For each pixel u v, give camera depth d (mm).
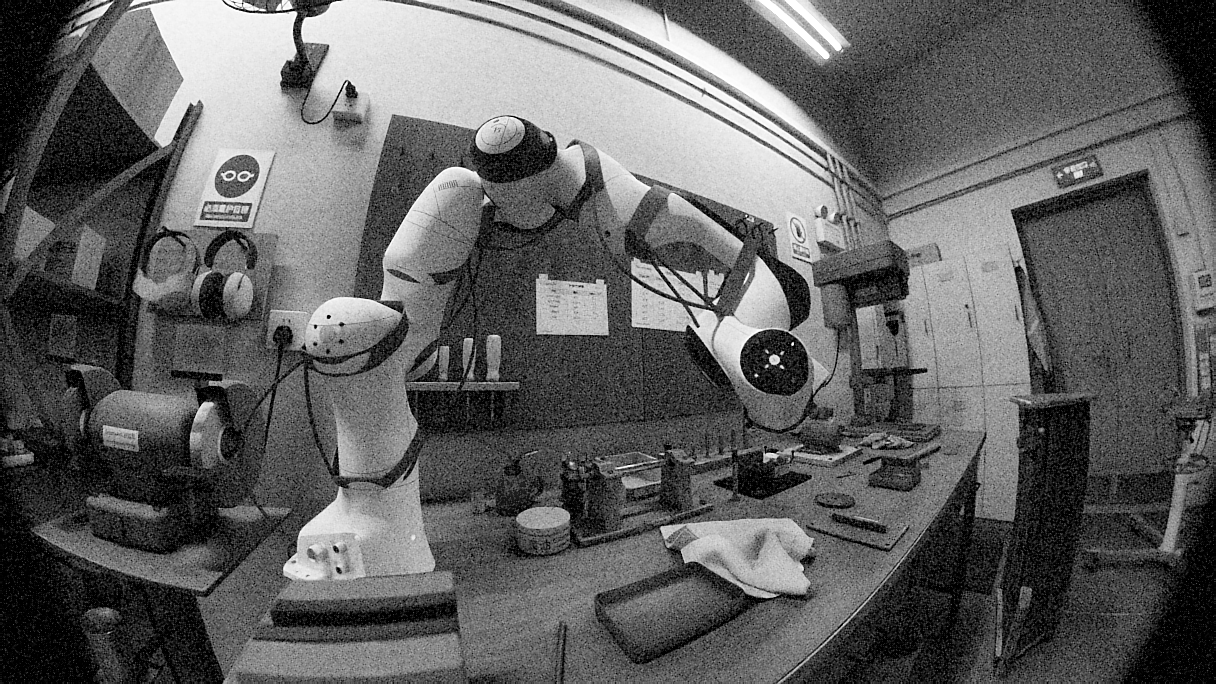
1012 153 1437
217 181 509
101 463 197
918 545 383
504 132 376
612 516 532
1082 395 529
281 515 428
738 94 1525
